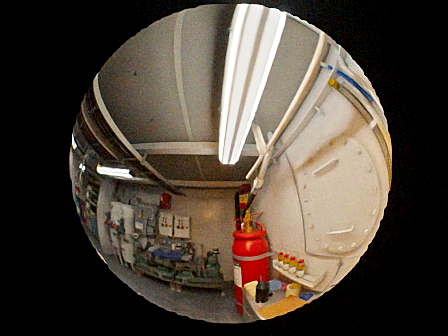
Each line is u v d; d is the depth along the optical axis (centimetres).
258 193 135.6
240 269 63.2
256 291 29.3
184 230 150.4
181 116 62.1
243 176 170.1
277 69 36.5
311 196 47.6
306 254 38.9
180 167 129.7
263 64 20.3
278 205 86.2
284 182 80.7
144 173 96.9
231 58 22.0
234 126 43.3
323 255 25.4
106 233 72.0
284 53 27.1
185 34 17.1
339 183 30.1
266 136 86.0
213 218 196.0
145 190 196.4
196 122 68.7
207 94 50.7
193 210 197.9
